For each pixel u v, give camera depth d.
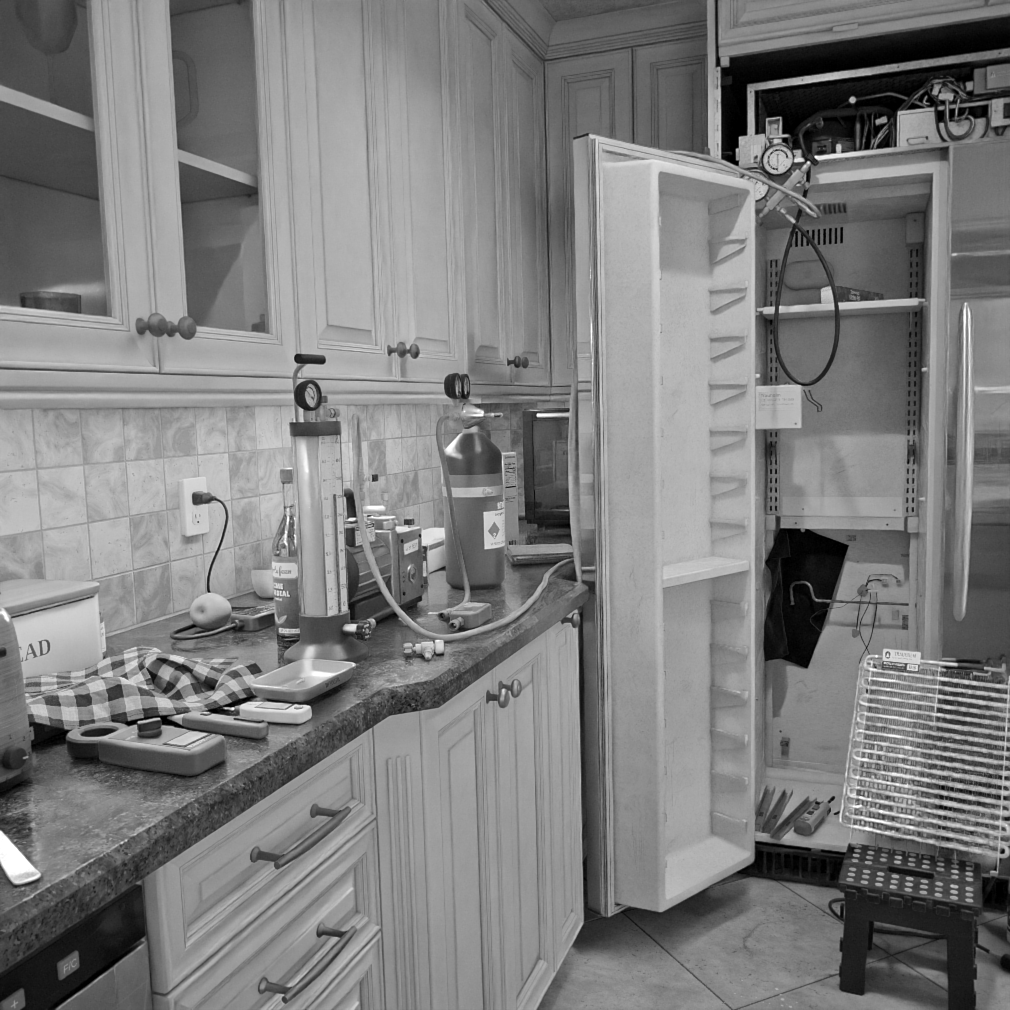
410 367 2.110
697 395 2.341
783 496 2.936
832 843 2.571
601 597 2.155
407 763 1.399
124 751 1.071
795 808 2.759
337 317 1.814
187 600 1.936
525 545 2.556
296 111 1.681
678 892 2.243
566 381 3.004
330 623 1.496
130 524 1.783
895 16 2.221
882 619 2.950
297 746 1.150
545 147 2.945
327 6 1.765
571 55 2.878
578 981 2.183
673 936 2.357
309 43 1.723
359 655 1.507
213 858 1.058
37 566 1.584
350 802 1.336
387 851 1.402
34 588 1.432
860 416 2.833
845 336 2.824
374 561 1.678
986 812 2.144
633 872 2.221
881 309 2.643
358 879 1.357
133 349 1.316
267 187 1.604
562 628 2.051
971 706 2.346
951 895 2.017
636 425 2.099
